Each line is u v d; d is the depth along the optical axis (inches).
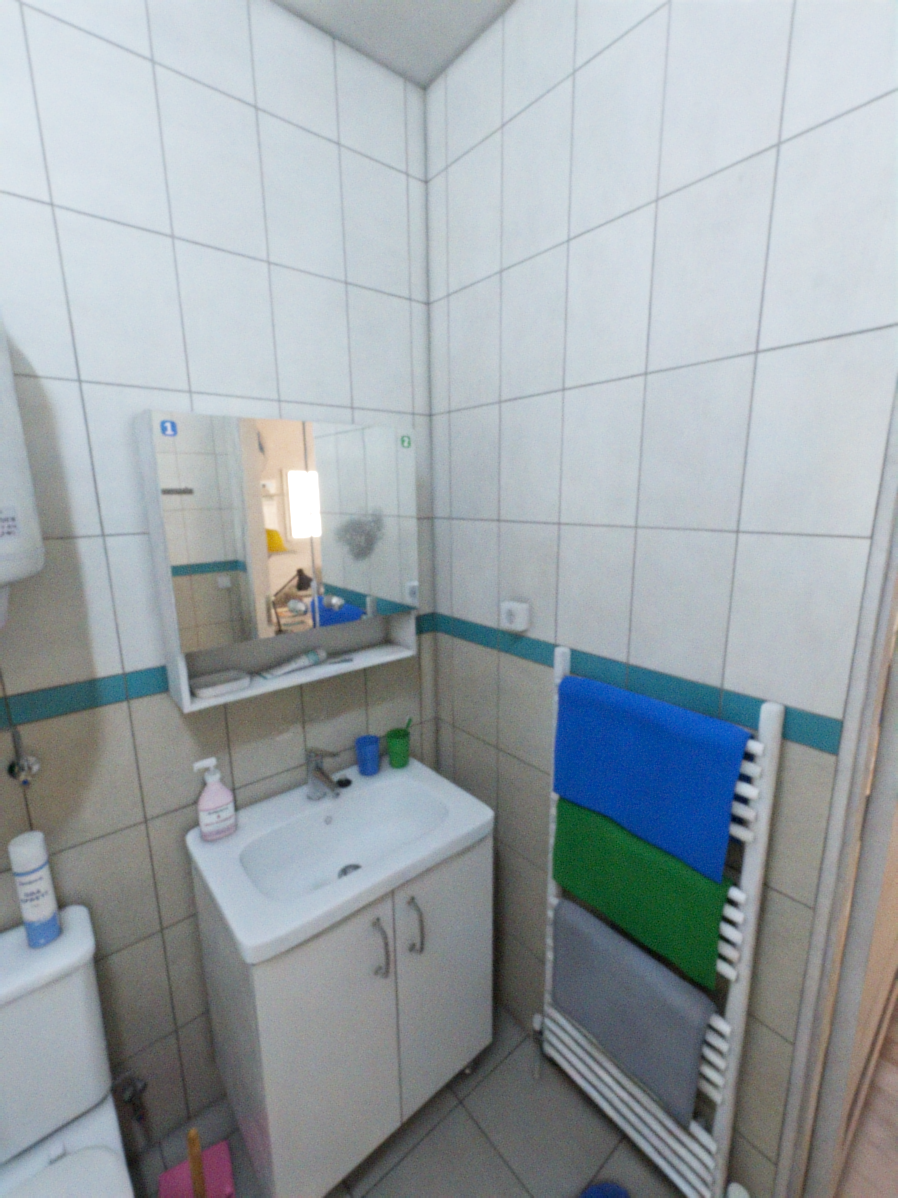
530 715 56.60
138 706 47.09
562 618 51.31
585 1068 52.78
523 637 55.73
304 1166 44.70
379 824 58.89
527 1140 54.36
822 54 30.68
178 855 51.39
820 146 31.32
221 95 44.02
